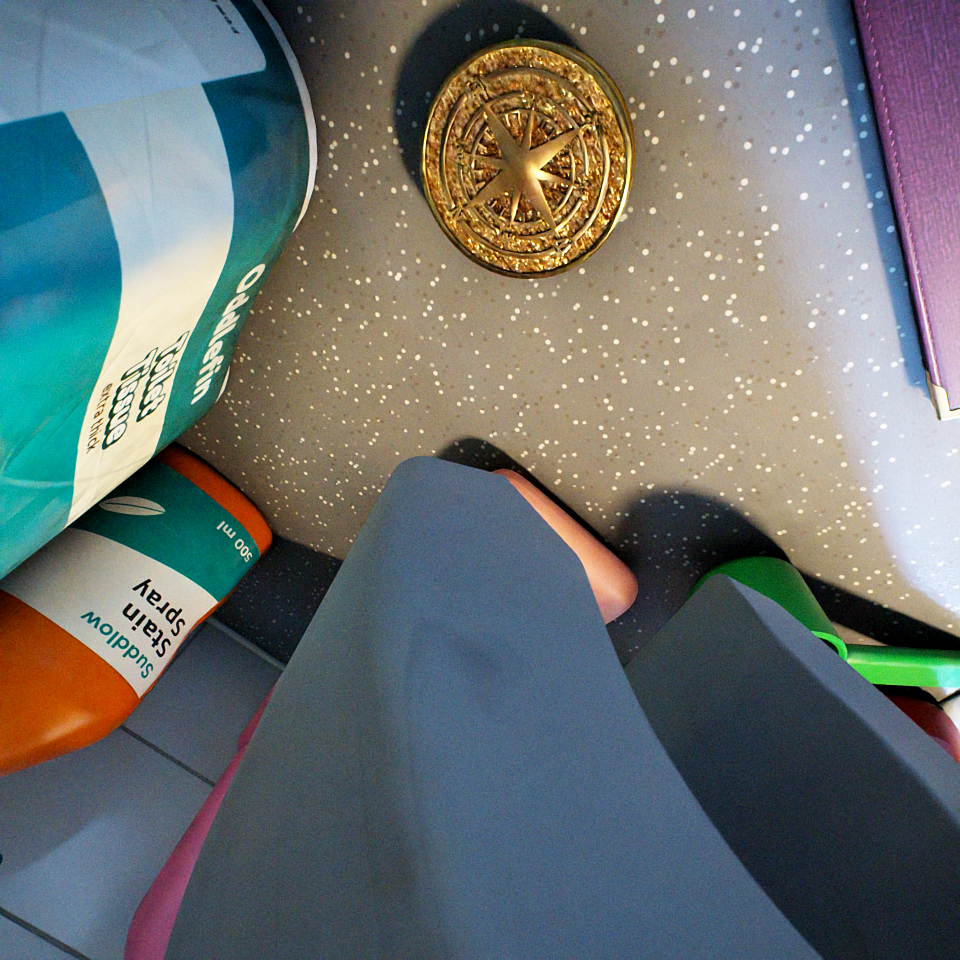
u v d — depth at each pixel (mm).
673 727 108
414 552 66
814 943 79
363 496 348
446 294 264
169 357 241
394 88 225
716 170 208
